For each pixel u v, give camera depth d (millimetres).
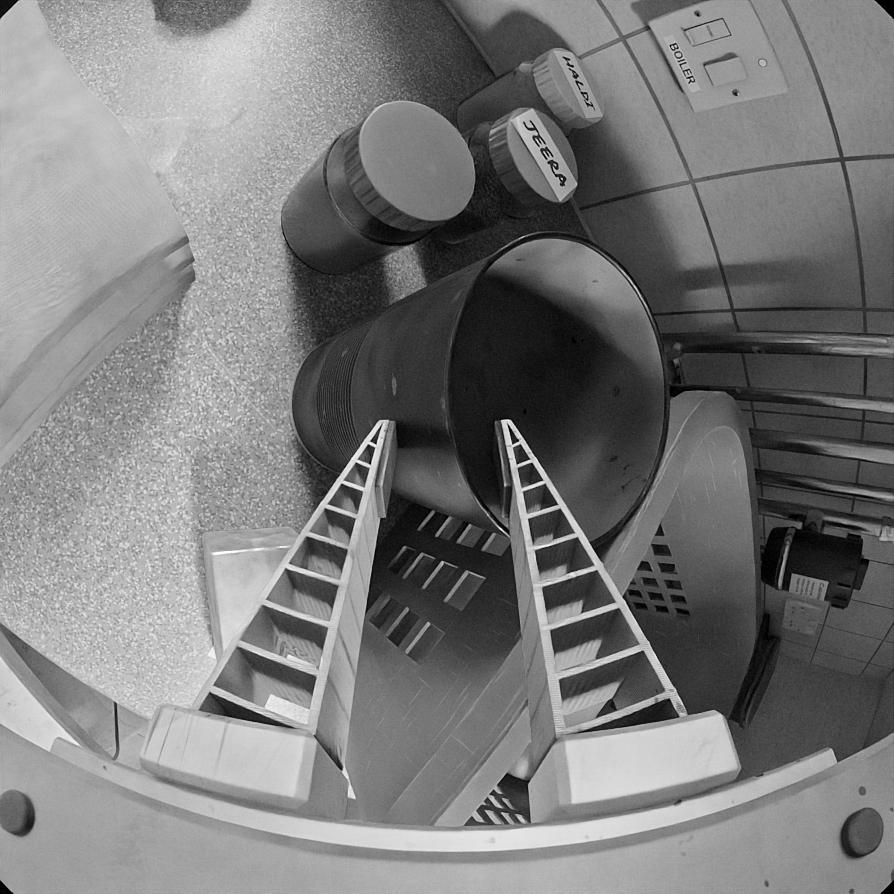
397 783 147
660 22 201
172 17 167
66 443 191
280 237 256
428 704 171
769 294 356
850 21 114
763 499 480
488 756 117
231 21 194
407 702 180
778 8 147
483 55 329
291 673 65
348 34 250
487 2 278
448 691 170
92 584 205
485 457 243
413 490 155
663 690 58
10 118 95
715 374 482
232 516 260
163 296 200
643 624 493
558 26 270
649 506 155
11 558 170
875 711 570
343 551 88
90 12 127
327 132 261
